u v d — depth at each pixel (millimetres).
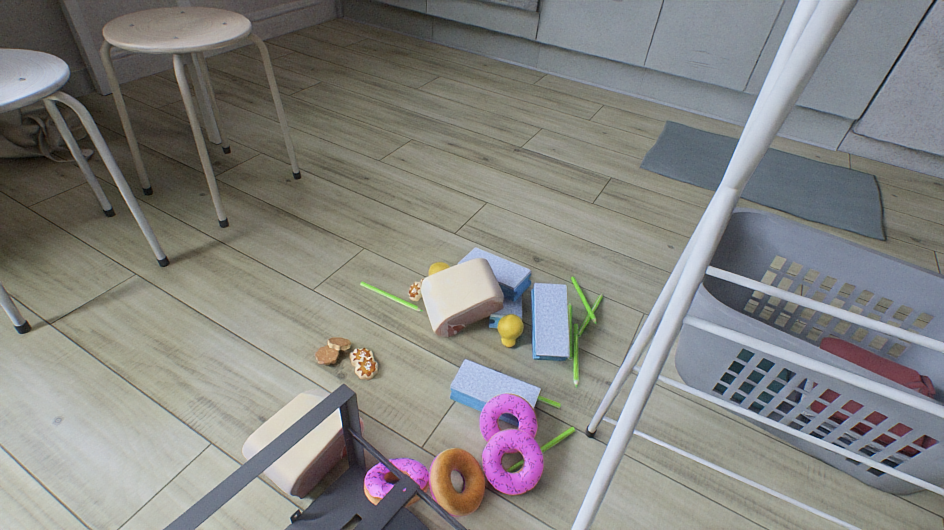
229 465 851
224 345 1041
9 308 986
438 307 1042
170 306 1111
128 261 1210
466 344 1088
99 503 791
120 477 823
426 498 710
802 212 1572
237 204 1415
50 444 857
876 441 882
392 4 2530
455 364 1045
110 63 1187
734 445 947
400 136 1792
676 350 1076
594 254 1357
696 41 1936
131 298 1121
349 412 756
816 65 244
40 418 891
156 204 1389
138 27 1152
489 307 1052
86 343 1020
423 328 1114
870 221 1560
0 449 844
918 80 1660
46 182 1431
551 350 1034
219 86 2006
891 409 775
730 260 1132
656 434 954
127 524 771
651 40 2022
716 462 918
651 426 966
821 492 889
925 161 1835
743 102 2026
